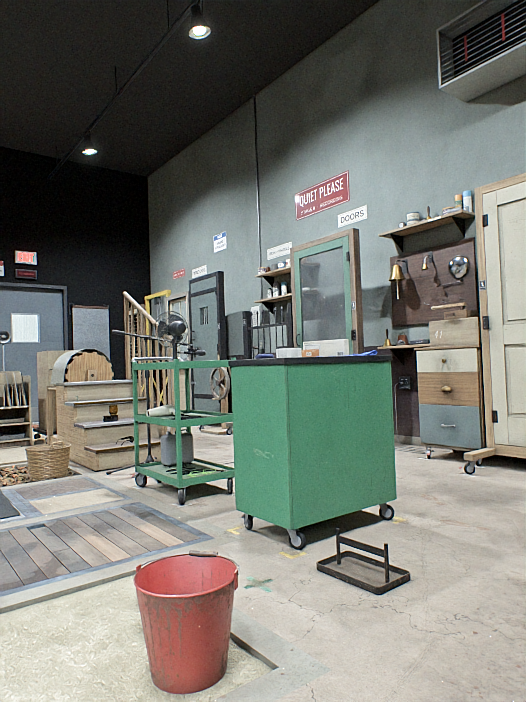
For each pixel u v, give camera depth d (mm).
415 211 4859
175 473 3330
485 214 3763
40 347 8501
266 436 2326
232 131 7356
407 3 4905
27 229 8377
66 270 8724
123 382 5152
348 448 2430
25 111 7120
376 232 5243
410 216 4751
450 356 3998
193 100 6987
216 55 5995
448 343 4150
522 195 3550
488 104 4265
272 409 2288
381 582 1877
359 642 1490
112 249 9231
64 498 3312
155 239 9453
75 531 2620
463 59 4224
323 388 2350
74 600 1874
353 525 2557
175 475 3285
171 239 8934
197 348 7151
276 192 6556
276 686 1301
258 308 6896
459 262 4434
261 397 2354
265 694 1271
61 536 2549
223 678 1375
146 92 6743
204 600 1303
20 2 5025
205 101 7025
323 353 2764
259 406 2367
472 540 2288
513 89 4096
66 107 7052
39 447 4204
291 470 2213
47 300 8601
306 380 2289
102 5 5107
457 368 3950
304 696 1258
